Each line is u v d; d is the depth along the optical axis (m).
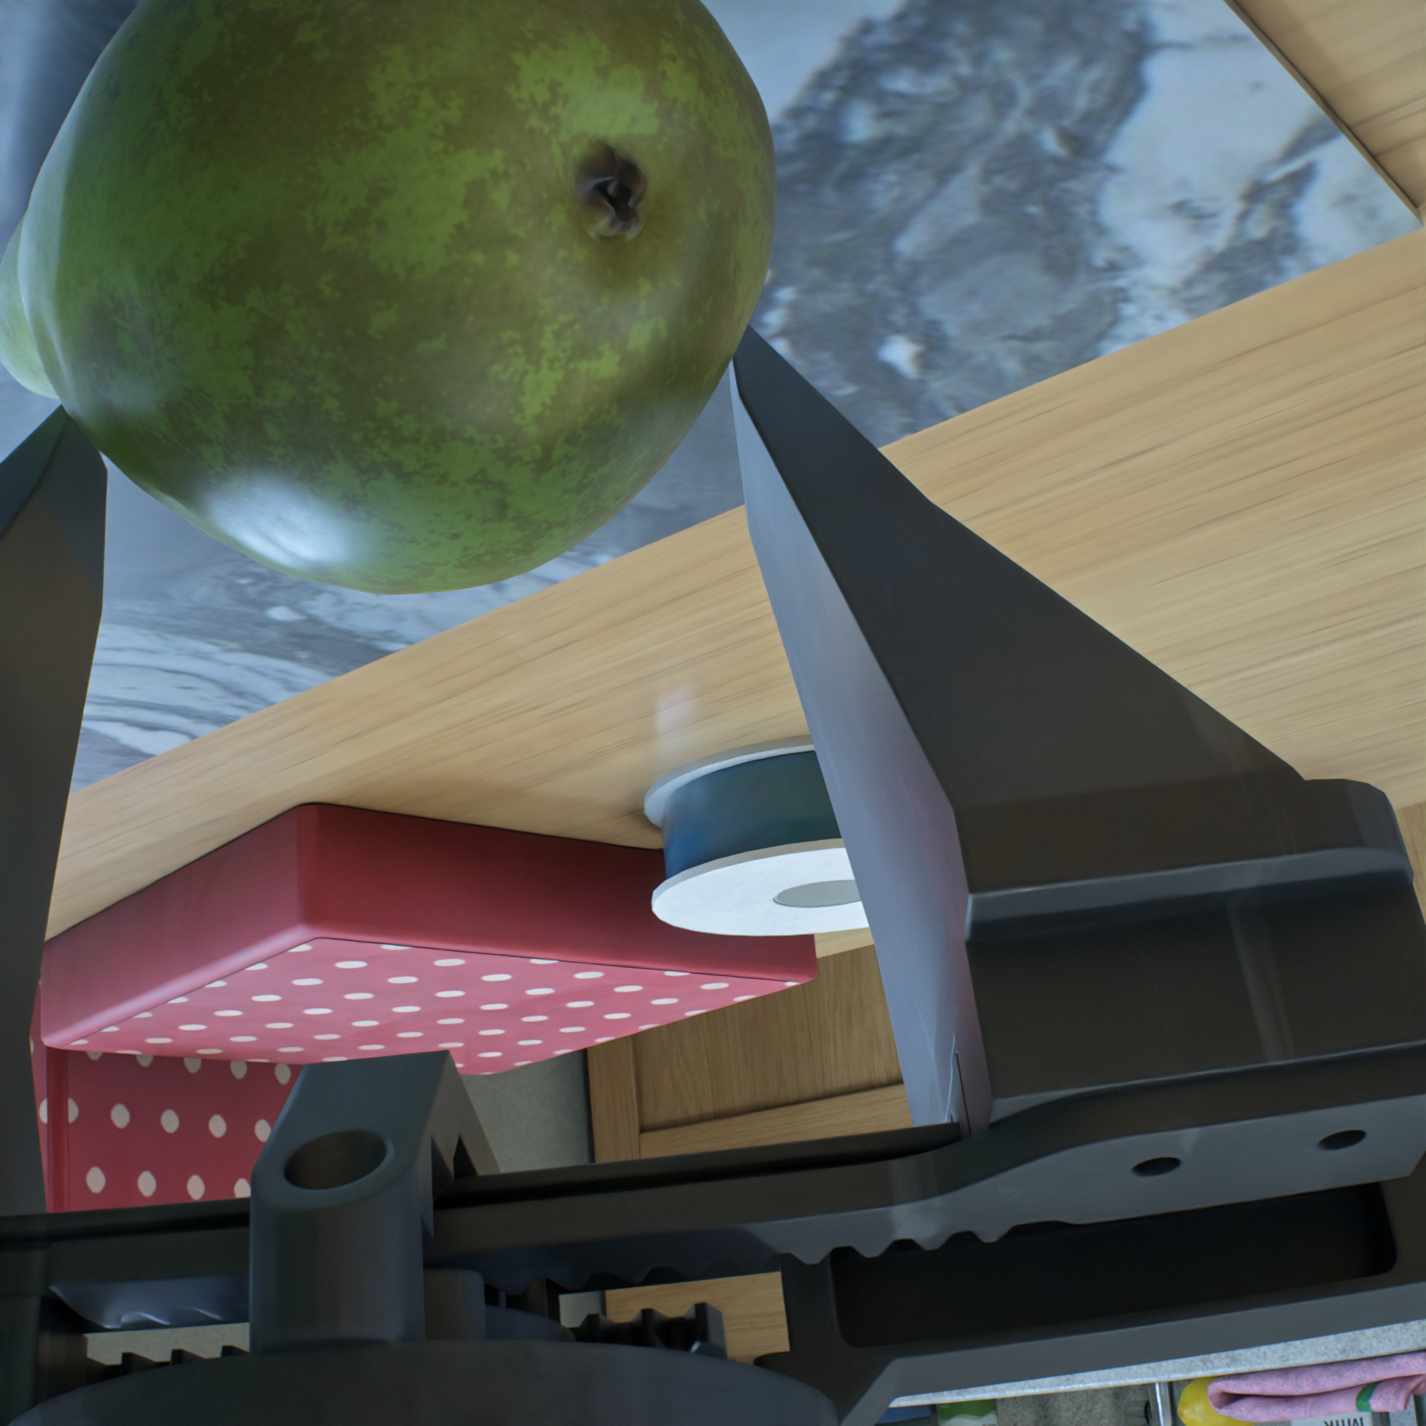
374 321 0.131
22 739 0.164
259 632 0.315
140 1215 0.135
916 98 0.196
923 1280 0.134
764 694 0.373
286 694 0.343
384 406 0.135
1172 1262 0.133
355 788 0.406
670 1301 1.702
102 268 0.135
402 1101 0.123
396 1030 0.513
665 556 0.308
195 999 0.457
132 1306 0.124
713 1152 0.135
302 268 0.130
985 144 0.205
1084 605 0.343
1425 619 0.365
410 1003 0.480
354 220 0.130
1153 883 0.118
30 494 0.165
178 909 0.449
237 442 0.137
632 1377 0.108
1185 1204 0.126
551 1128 1.801
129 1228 0.135
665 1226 0.120
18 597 0.163
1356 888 0.121
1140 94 0.198
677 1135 1.735
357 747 0.381
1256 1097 0.115
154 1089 0.555
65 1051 0.531
